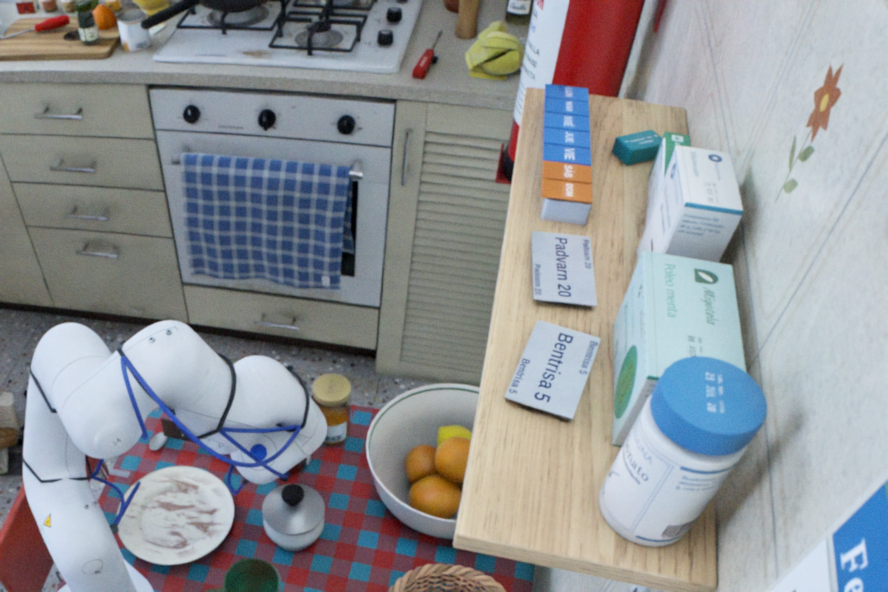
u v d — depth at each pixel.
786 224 0.437
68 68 1.737
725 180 0.502
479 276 1.928
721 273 0.496
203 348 0.746
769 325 0.445
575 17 0.897
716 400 0.390
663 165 0.600
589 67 0.945
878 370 0.312
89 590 0.953
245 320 2.307
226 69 1.655
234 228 1.940
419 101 1.577
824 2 0.406
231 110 1.725
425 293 2.027
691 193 0.496
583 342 0.556
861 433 0.320
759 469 0.429
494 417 0.539
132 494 1.018
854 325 0.339
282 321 2.267
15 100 1.847
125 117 1.813
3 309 2.670
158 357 0.719
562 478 0.508
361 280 2.053
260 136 1.769
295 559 1.170
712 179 0.503
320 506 1.128
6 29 1.900
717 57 0.627
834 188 0.375
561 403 0.529
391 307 2.101
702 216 0.497
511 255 0.622
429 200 1.784
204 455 1.287
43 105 1.840
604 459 0.512
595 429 0.525
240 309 2.273
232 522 1.215
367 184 1.795
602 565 0.475
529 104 0.738
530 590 1.106
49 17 1.869
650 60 0.937
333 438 1.244
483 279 1.940
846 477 0.328
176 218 2.048
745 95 0.541
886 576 0.278
